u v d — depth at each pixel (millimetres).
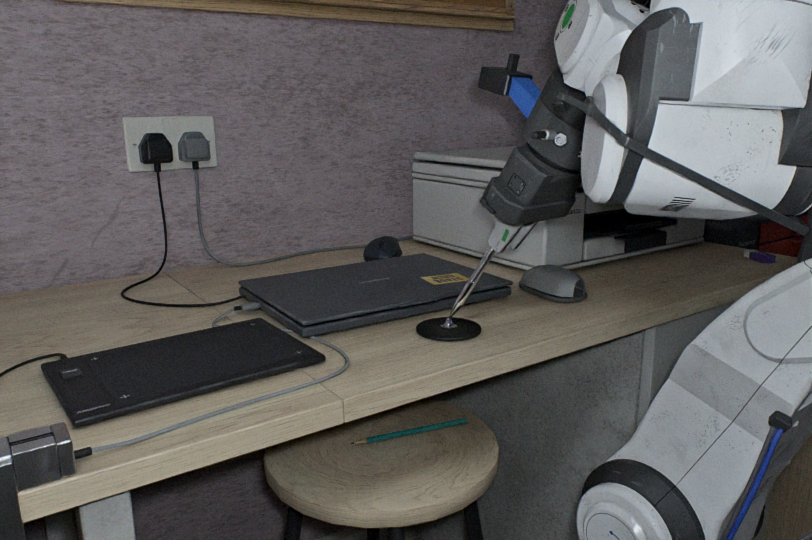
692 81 345
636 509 654
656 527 640
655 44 344
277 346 742
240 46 1144
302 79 1220
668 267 1119
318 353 721
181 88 1103
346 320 814
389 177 1370
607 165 383
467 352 748
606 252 1129
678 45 342
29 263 1026
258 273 1104
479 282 942
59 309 920
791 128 352
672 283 1021
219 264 1169
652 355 951
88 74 1021
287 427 603
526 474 1213
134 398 616
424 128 1395
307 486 810
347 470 845
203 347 741
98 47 1021
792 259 1166
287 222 1260
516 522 1258
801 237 1477
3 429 580
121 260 1103
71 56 1003
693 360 603
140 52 1056
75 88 1015
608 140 379
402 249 1274
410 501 778
